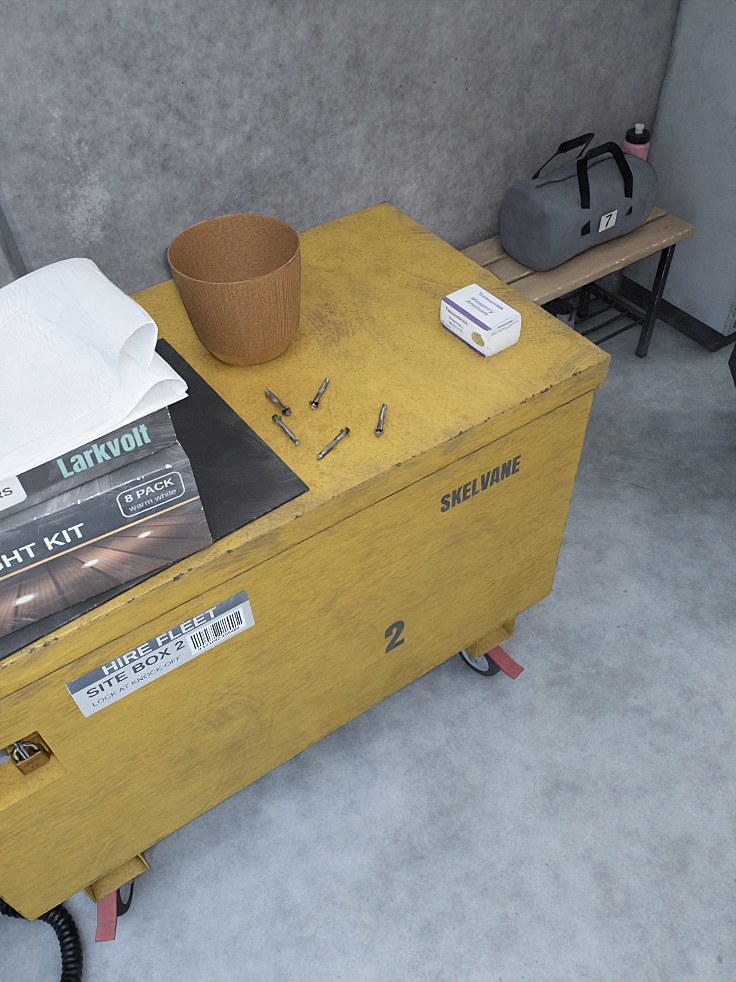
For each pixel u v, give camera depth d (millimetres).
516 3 1882
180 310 1336
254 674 1214
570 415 1276
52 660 926
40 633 906
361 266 1406
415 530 1223
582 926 1481
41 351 884
